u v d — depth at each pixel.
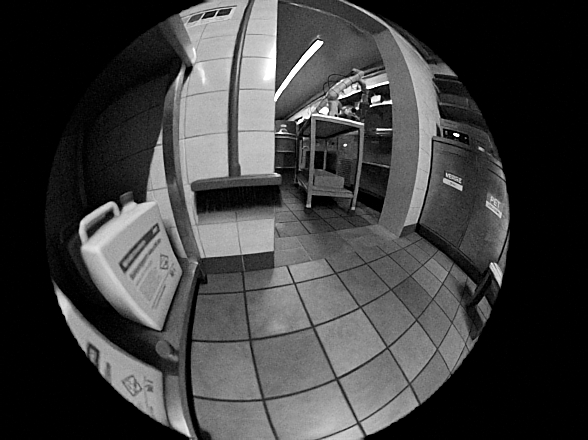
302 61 1.389
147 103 0.223
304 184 1.387
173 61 0.141
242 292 0.514
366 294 0.474
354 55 0.895
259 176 0.393
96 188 0.256
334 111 0.911
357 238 0.871
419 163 0.595
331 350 0.294
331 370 0.232
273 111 0.366
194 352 0.262
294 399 0.158
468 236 0.327
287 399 0.160
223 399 0.141
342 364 0.242
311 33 0.615
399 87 0.438
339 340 0.321
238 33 0.161
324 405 0.125
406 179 0.726
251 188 0.436
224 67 0.249
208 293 0.491
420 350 0.161
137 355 0.110
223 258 0.561
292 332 0.368
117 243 0.147
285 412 0.118
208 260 0.549
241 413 0.106
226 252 0.551
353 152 1.529
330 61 1.282
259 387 0.196
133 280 0.173
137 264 0.197
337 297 0.483
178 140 0.313
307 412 0.111
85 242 0.088
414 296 0.390
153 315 0.200
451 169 0.427
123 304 0.150
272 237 0.569
